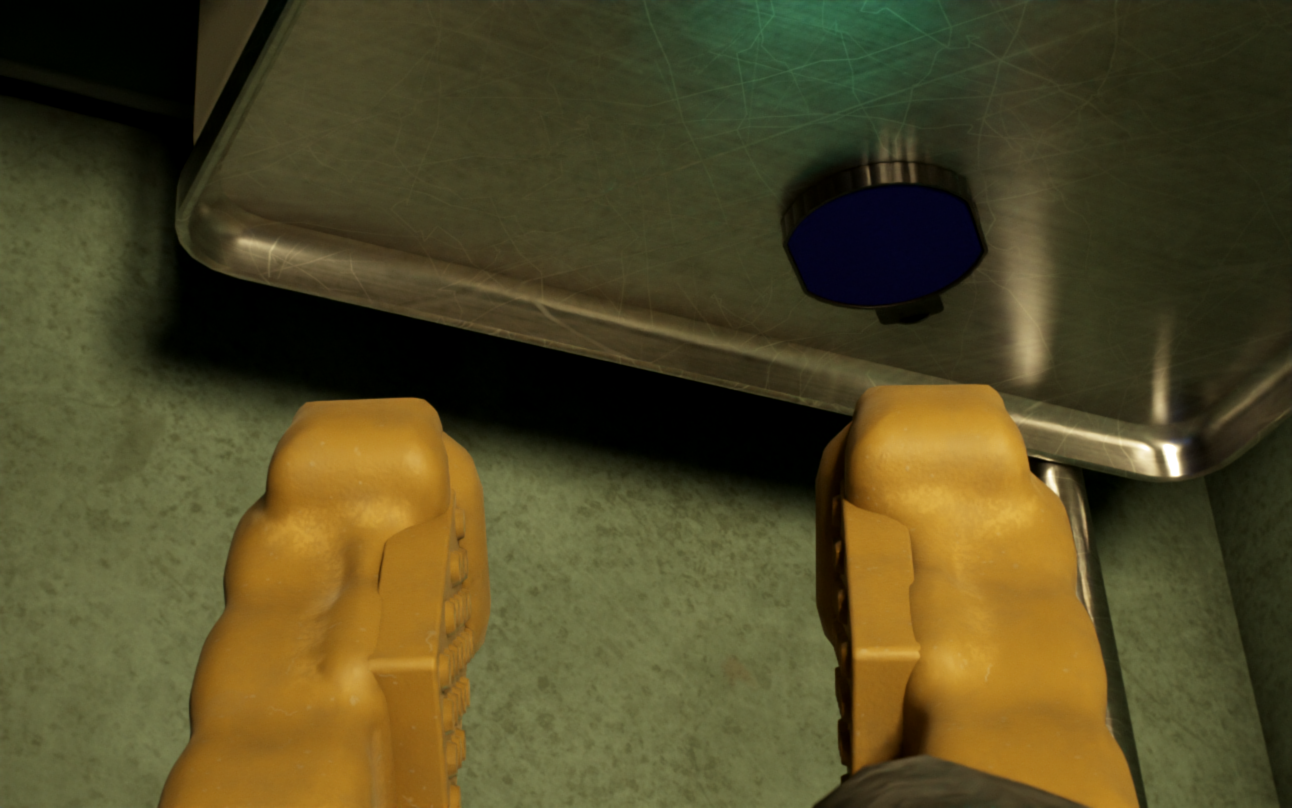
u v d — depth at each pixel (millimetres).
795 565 745
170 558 647
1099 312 643
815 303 632
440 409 715
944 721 181
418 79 549
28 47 675
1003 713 182
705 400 765
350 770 178
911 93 564
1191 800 766
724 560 733
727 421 764
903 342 650
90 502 645
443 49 542
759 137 574
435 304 605
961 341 651
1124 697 645
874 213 592
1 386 652
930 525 205
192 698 190
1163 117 577
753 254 613
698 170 583
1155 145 586
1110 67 561
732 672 711
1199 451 693
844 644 191
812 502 762
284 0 510
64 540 636
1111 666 648
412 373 718
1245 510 828
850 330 643
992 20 545
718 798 685
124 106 702
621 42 543
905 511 207
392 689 190
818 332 643
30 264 678
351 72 546
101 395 665
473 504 218
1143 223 612
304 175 576
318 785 175
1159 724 777
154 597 639
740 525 743
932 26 545
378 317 724
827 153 581
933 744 179
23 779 595
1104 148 585
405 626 194
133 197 707
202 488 664
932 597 194
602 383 749
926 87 563
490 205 589
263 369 694
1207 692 795
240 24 566
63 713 609
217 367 688
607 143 572
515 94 556
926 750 179
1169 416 689
